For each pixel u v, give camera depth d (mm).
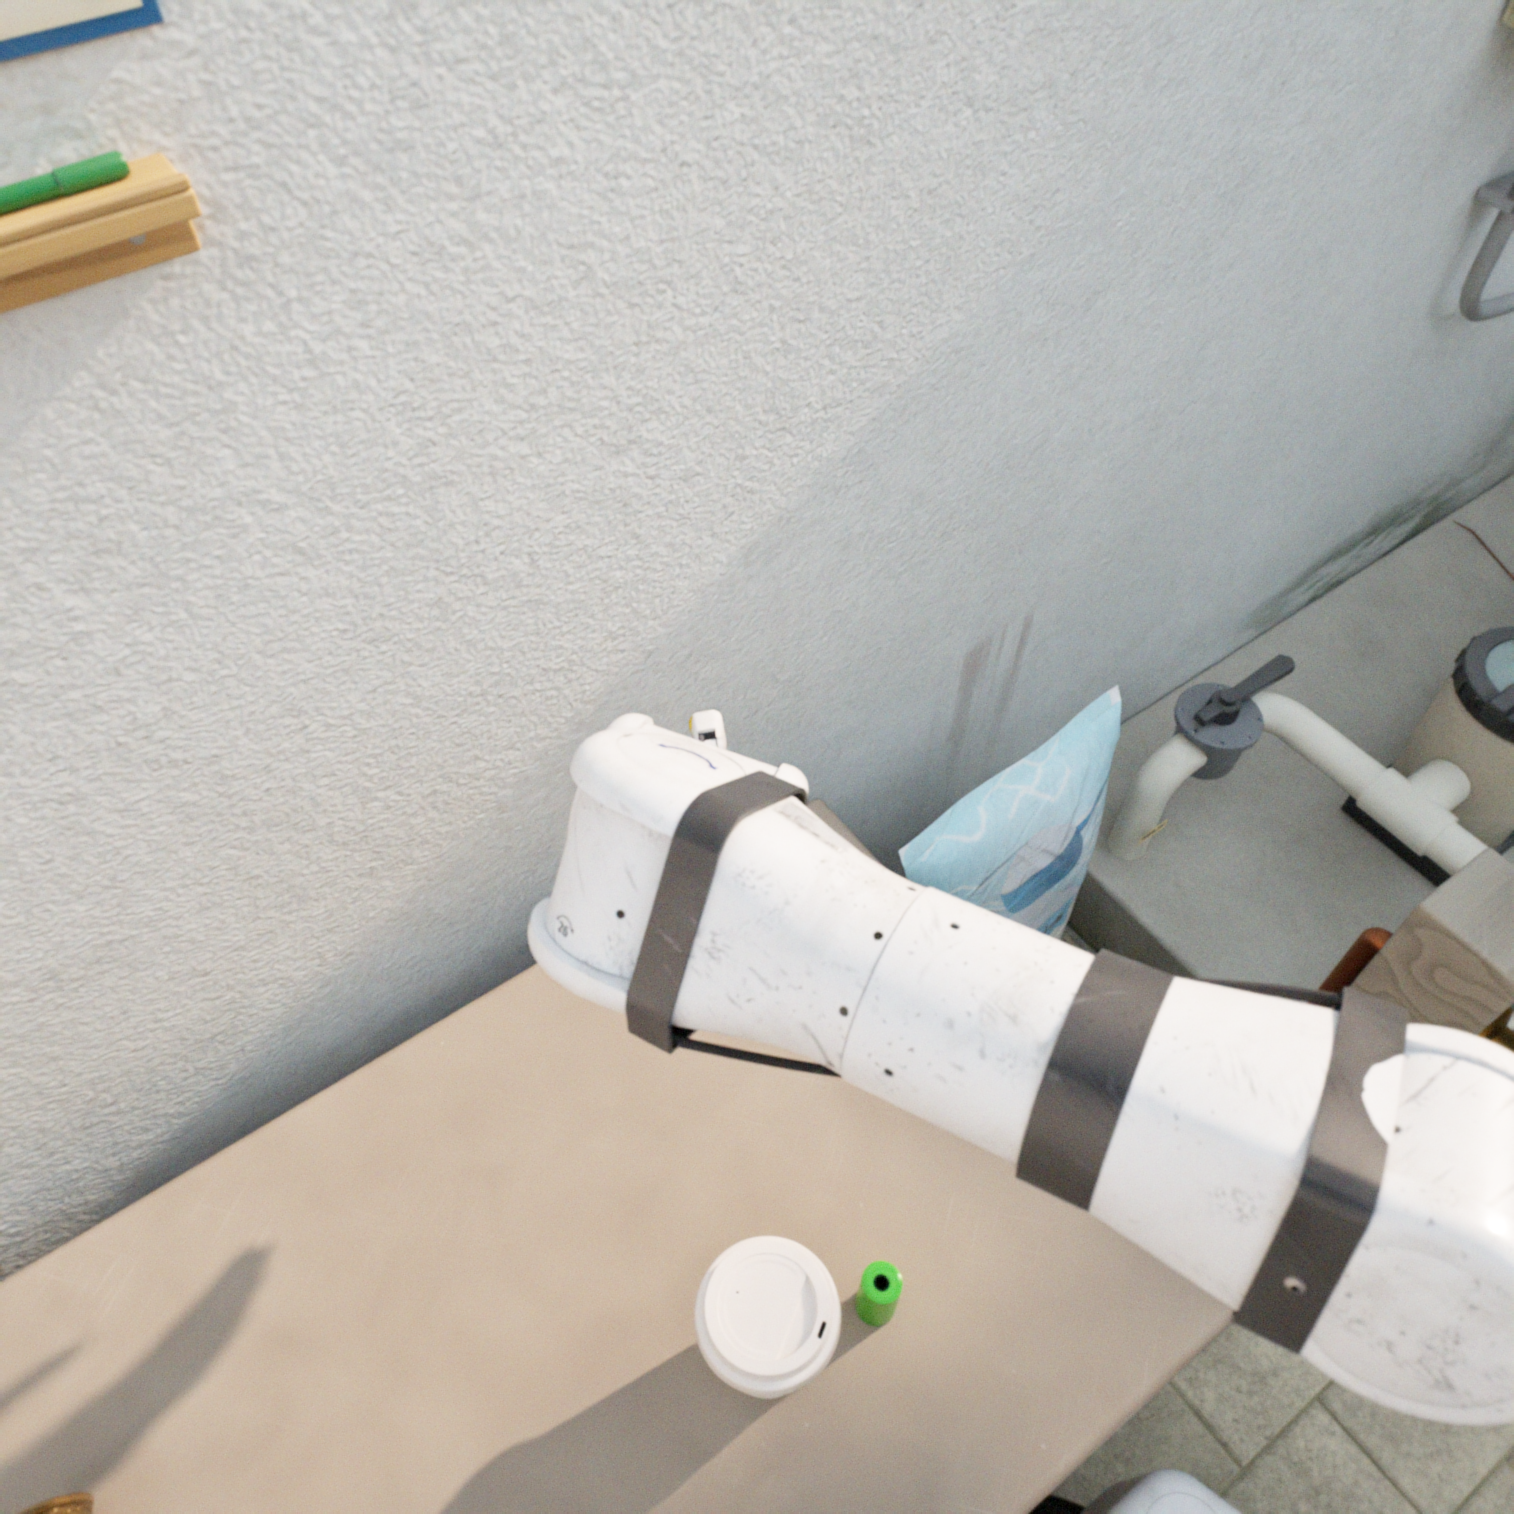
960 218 851
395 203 605
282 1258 875
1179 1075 388
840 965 433
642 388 780
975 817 1174
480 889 1041
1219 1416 1295
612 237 692
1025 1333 843
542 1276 867
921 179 805
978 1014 413
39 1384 825
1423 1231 342
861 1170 913
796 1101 946
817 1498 783
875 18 701
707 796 453
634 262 713
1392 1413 1296
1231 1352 1333
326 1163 917
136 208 499
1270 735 1688
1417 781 1408
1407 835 1390
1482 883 921
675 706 1035
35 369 556
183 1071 962
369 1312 852
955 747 1432
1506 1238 336
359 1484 788
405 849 944
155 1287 863
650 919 456
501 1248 879
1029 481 1138
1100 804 1282
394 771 878
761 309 796
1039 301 967
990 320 946
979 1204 897
